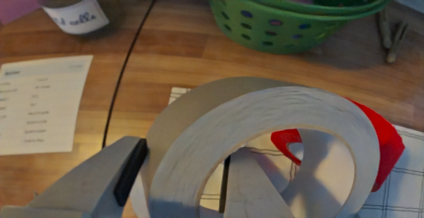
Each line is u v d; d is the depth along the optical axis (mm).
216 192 246
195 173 75
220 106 65
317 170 152
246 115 73
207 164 76
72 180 50
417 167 342
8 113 132
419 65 326
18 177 152
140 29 182
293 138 190
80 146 181
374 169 136
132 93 194
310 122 90
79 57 157
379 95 306
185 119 68
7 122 134
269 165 264
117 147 67
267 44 237
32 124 150
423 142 342
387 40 286
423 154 344
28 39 119
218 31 215
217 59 222
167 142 67
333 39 269
